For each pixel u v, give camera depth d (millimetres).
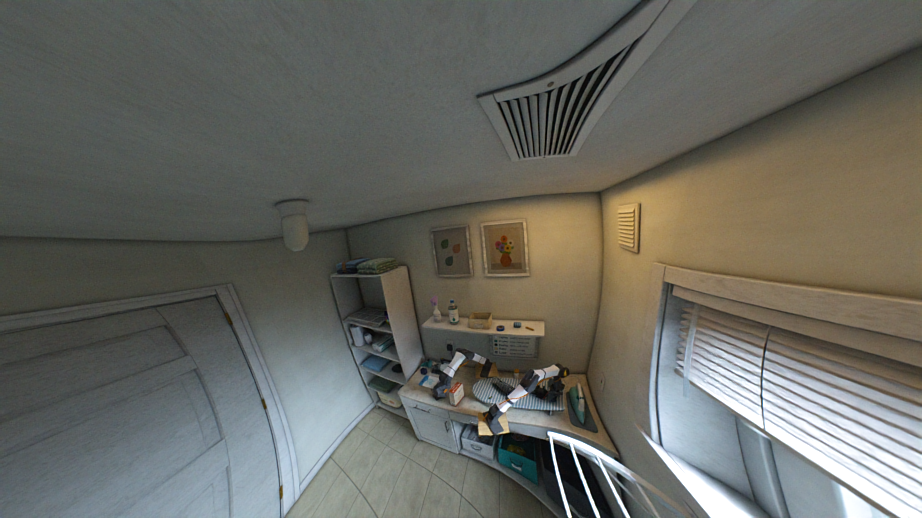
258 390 1208
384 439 1720
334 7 112
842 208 337
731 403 469
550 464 1287
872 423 373
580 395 1039
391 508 1283
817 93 369
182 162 261
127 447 977
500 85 177
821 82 337
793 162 365
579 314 1329
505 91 183
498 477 1332
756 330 416
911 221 316
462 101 210
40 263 864
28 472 900
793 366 395
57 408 895
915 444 360
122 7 132
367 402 2148
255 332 1190
